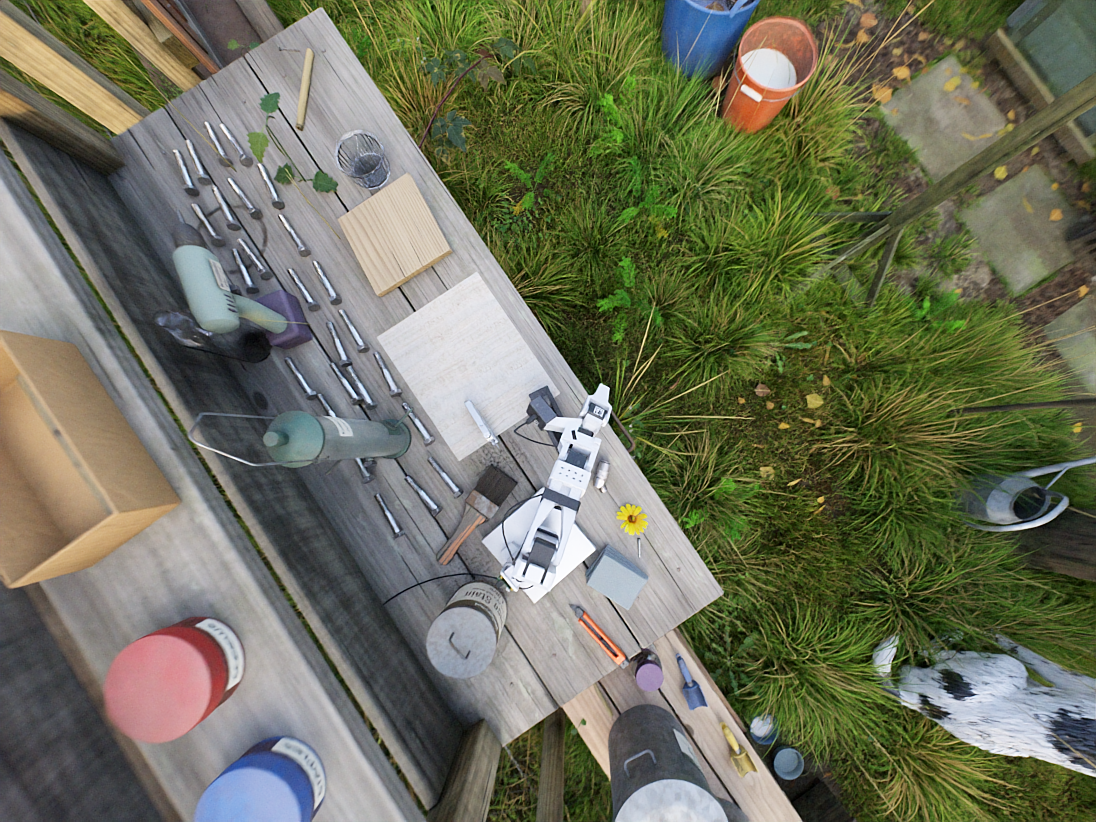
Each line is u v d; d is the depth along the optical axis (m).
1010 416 1.447
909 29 1.606
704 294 1.547
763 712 1.461
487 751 0.643
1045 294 1.552
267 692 0.341
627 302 1.425
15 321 0.357
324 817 0.335
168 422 0.366
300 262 0.729
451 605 0.600
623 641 0.695
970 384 1.412
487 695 0.691
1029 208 1.564
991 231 1.563
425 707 0.638
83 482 0.347
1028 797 1.453
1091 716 1.072
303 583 0.573
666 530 0.704
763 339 1.440
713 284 1.545
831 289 1.514
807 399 1.518
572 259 1.525
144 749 0.339
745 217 1.557
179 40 1.046
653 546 0.702
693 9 1.317
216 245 0.723
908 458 1.397
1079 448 1.523
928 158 1.577
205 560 0.346
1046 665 1.246
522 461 0.710
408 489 0.708
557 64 1.525
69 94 0.764
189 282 0.525
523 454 0.711
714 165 1.511
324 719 0.339
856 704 1.480
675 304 1.509
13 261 0.359
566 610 0.697
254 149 0.630
